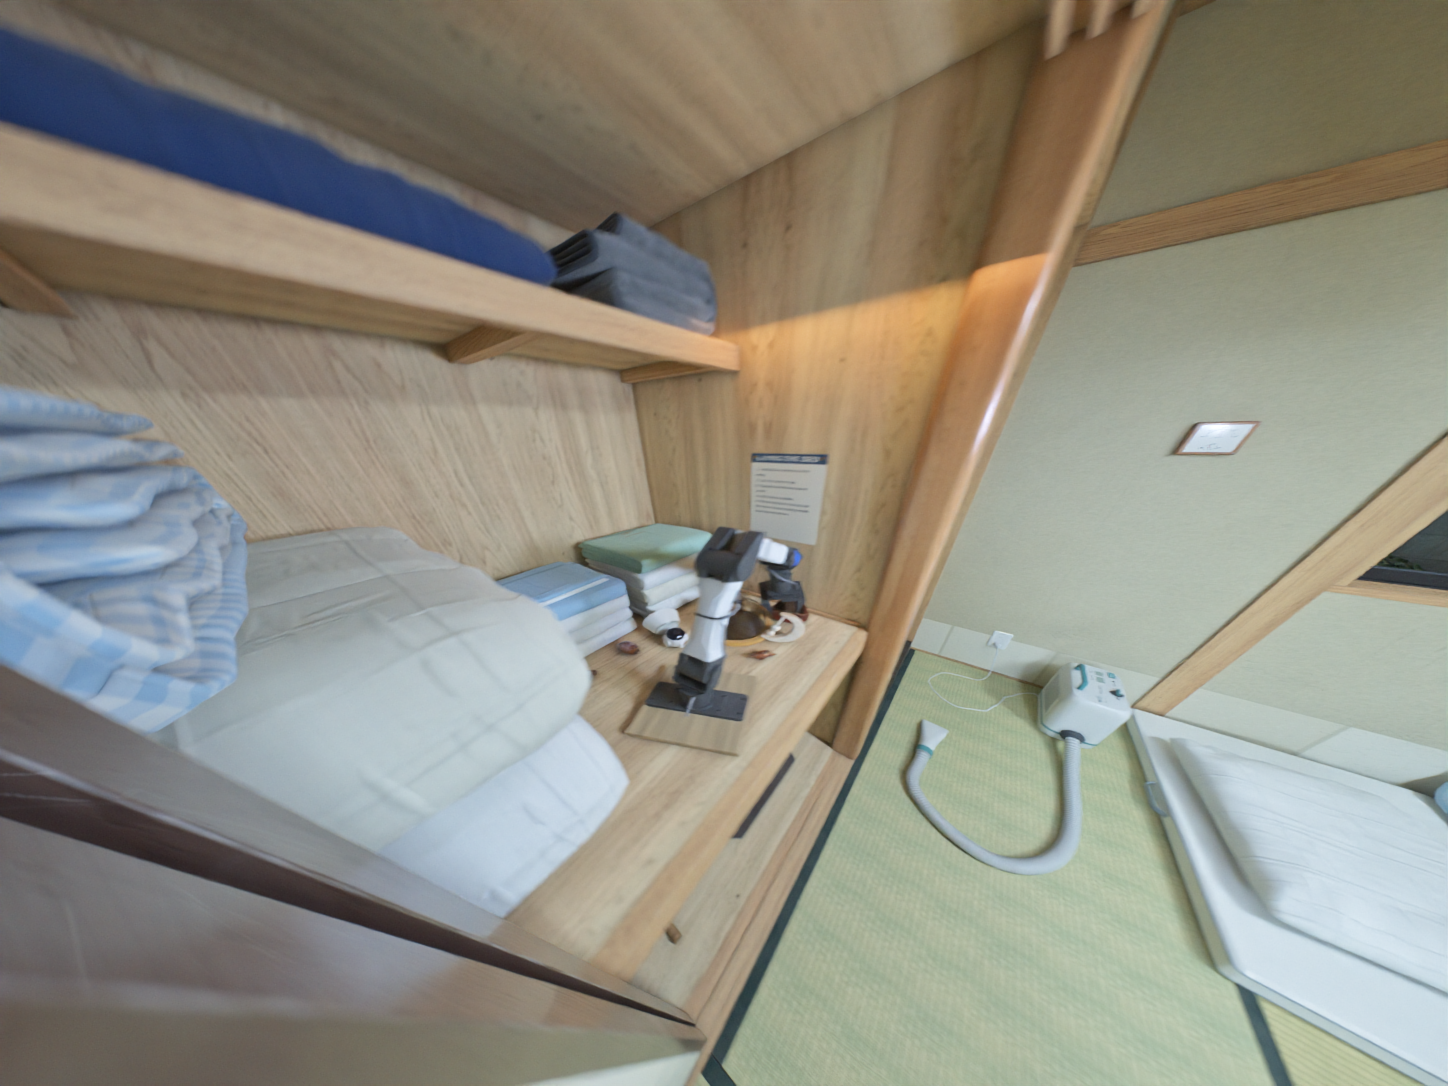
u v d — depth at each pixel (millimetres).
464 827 319
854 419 696
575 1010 152
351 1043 61
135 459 304
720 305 741
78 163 227
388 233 355
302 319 516
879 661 939
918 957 773
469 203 628
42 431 258
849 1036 673
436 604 294
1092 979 737
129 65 388
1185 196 814
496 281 409
